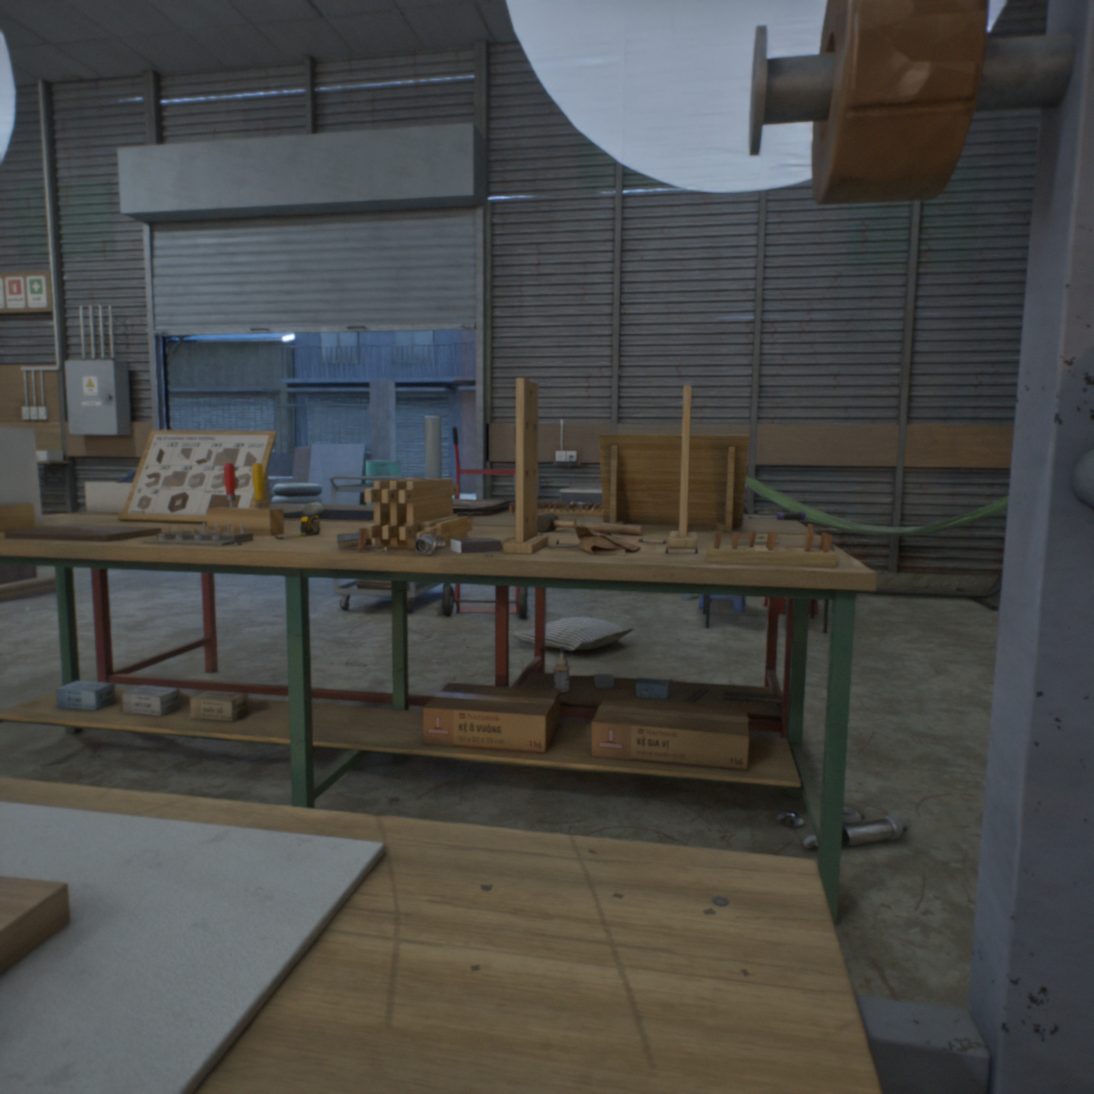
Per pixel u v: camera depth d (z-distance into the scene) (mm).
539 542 1852
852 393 6053
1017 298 5785
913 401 6000
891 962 1557
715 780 2059
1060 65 297
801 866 393
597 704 2599
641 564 1629
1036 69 299
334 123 6572
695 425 6225
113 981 294
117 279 7122
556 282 6374
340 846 397
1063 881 323
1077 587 309
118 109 6936
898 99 283
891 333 5974
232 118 6725
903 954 1582
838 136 296
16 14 5902
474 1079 257
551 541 2046
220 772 2443
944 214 5790
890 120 289
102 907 341
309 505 2712
